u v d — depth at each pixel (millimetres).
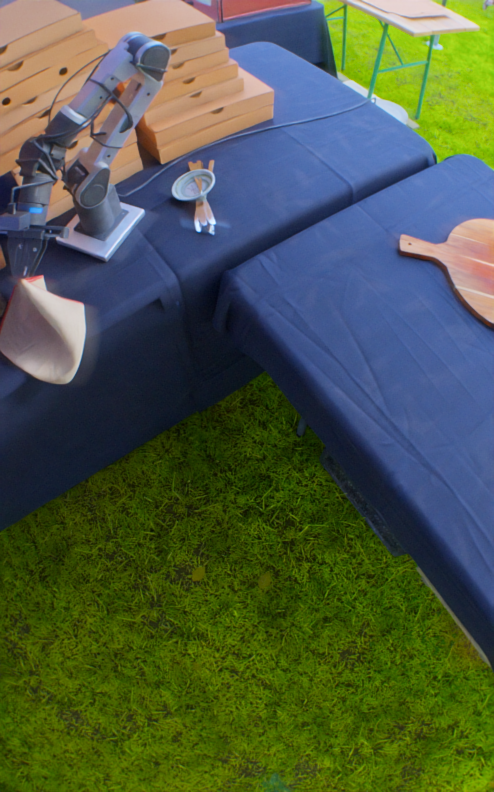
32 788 1072
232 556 1403
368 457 777
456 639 1279
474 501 734
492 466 756
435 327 860
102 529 1451
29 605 1330
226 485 1503
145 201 992
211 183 955
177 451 1522
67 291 906
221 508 1470
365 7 1434
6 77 646
